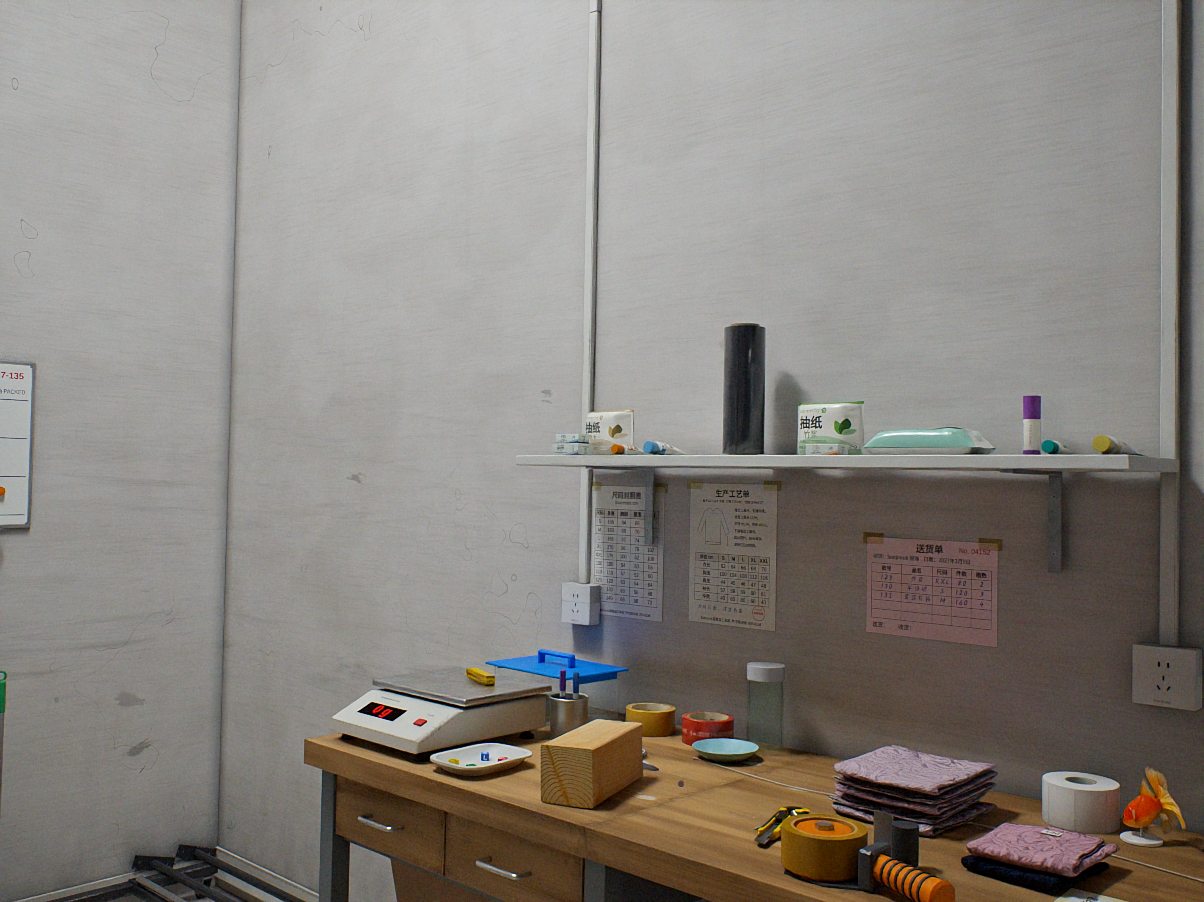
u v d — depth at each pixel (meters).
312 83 3.321
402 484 2.958
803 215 2.136
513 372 2.678
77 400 3.235
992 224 1.881
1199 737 1.640
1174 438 1.663
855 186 2.061
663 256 2.371
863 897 1.342
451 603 2.805
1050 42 1.824
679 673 2.303
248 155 3.561
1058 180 1.808
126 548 3.336
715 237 2.278
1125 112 1.741
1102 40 1.768
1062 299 1.797
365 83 3.136
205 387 3.522
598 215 2.504
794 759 2.008
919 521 1.952
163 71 3.428
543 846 1.684
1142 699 1.663
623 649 2.410
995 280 1.874
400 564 2.953
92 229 3.269
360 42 3.159
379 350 3.048
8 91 3.103
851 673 2.033
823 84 2.116
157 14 3.415
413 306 2.952
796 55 2.159
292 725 3.277
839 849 1.380
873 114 2.041
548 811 1.666
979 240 1.895
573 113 2.569
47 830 3.167
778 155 2.180
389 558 2.986
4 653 3.087
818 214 2.114
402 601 2.941
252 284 3.517
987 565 1.865
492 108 2.763
